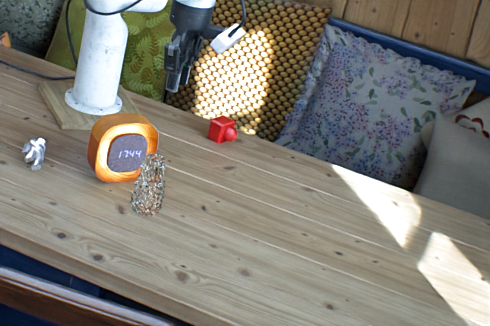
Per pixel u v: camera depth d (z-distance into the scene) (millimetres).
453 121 3161
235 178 2509
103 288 2160
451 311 2176
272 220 2373
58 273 2202
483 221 2534
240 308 2064
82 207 2282
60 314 1731
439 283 2262
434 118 3202
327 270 2234
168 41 3433
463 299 2222
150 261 2151
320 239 2338
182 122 2711
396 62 3280
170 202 2364
